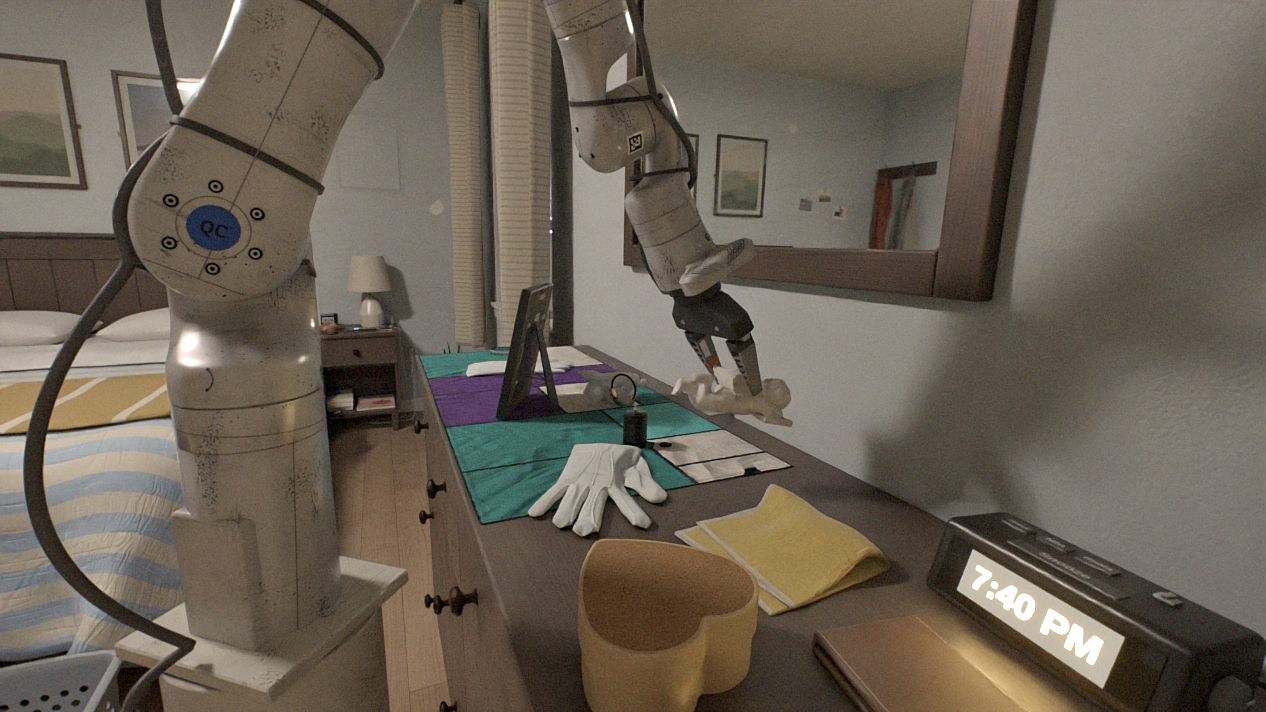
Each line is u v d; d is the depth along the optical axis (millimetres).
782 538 512
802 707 351
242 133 318
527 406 984
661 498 622
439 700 1346
